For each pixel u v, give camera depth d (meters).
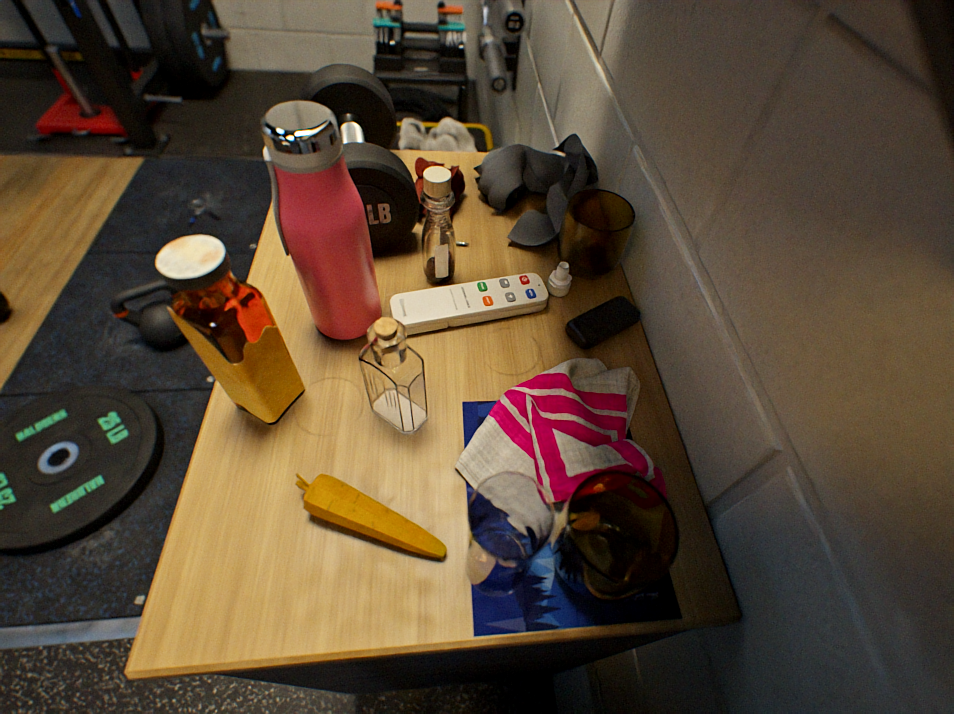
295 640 0.341
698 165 0.433
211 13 2.352
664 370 0.505
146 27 2.076
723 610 0.375
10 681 1.014
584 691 0.833
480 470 0.422
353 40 2.594
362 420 0.447
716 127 0.403
